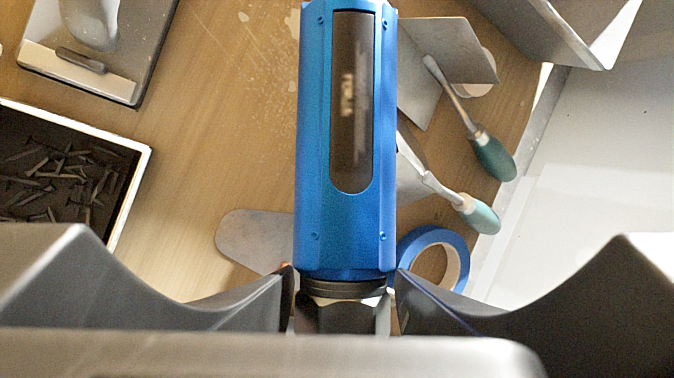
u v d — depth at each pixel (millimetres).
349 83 124
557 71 1599
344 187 121
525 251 1462
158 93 284
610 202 1263
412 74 352
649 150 1222
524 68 448
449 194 358
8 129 229
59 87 257
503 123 448
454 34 303
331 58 125
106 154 253
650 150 1220
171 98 288
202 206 312
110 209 260
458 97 374
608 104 1406
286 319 128
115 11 222
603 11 406
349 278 121
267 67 316
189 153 301
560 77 1614
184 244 311
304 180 129
